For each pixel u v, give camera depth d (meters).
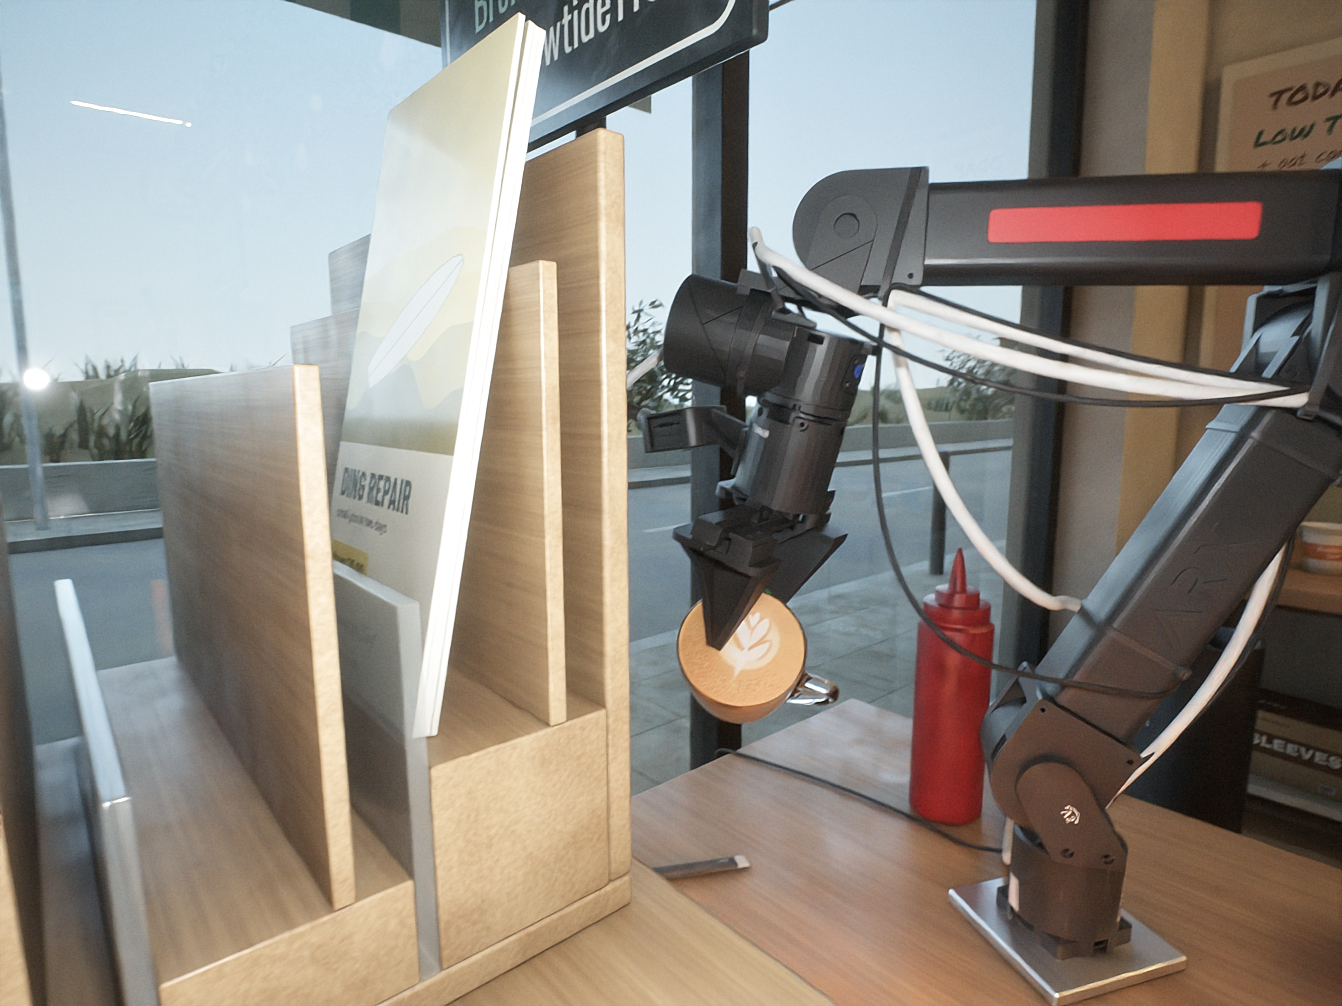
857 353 0.418
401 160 0.268
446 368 0.222
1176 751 1.168
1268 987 0.401
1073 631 0.424
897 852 0.529
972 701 0.546
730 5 0.268
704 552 0.423
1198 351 1.844
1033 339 0.366
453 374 0.218
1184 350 1.865
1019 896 0.435
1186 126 1.710
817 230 0.396
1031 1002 0.394
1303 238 0.343
